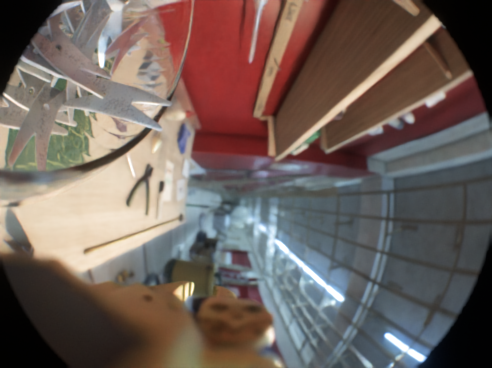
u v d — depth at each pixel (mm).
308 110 381
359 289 1156
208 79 490
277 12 195
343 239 1686
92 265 155
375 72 125
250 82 506
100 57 60
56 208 95
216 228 8604
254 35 215
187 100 551
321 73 283
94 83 56
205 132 1019
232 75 470
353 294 1217
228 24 246
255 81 498
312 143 1067
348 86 199
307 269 3069
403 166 887
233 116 789
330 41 206
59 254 83
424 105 254
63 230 104
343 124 600
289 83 485
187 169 806
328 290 2096
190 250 3545
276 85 508
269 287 4700
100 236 198
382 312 764
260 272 6390
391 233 950
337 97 240
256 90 554
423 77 113
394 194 1195
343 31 150
